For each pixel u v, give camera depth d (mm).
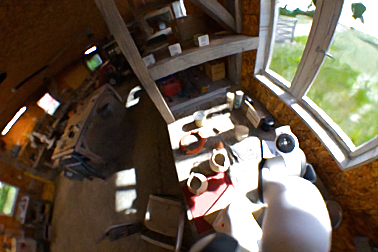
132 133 2635
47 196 1683
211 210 582
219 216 539
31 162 1743
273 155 671
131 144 2418
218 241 99
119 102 3895
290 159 255
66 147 1595
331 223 179
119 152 2360
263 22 568
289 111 671
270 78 862
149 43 1298
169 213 1064
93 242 1084
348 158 271
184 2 1598
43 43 698
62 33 915
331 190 334
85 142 1810
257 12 535
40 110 2543
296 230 59
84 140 1799
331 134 399
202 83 1468
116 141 2618
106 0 315
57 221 1337
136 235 1186
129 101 3684
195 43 761
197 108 1199
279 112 789
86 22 1203
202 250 91
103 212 1495
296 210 81
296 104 621
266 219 110
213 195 652
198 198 664
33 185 1516
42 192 1704
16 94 952
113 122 3190
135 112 3152
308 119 524
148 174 1861
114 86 5301
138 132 2598
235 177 687
